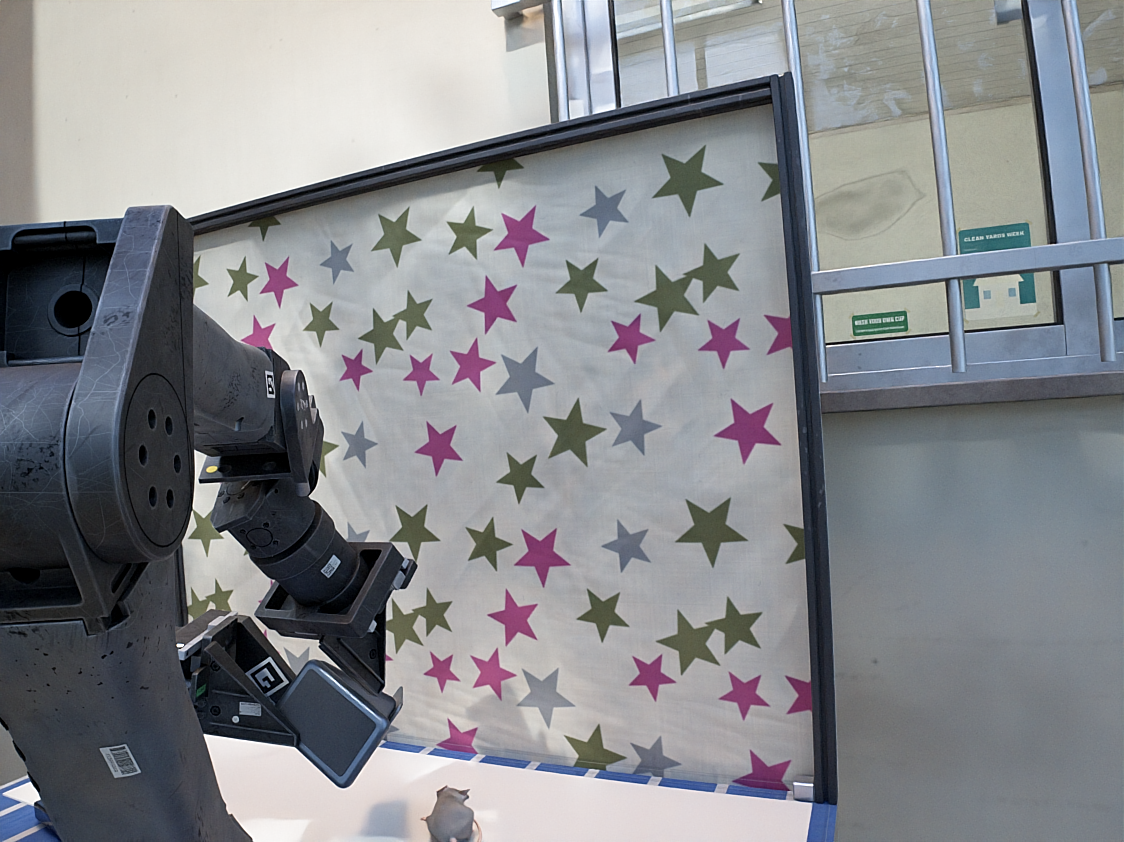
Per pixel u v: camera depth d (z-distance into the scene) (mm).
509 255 792
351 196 872
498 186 795
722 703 713
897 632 808
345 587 530
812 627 660
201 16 1212
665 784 724
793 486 683
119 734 231
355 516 881
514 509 797
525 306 786
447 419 827
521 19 971
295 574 503
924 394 760
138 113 1278
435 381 832
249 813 700
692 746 726
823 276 795
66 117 1366
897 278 765
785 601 688
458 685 831
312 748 547
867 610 820
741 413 700
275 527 483
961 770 782
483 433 809
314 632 530
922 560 796
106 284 218
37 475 188
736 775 709
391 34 1055
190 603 999
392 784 754
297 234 906
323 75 1106
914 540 799
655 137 725
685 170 714
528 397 787
